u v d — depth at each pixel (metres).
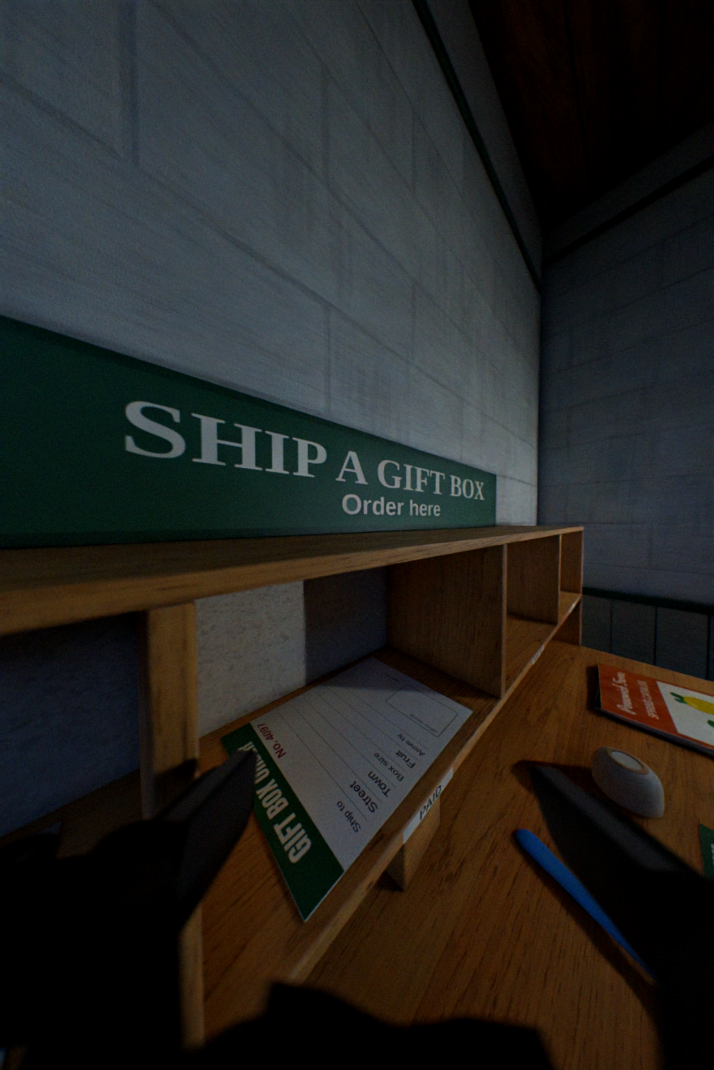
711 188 0.721
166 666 0.079
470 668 0.307
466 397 0.599
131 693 0.201
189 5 0.225
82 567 0.090
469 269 0.596
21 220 0.167
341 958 0.200
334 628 0.337
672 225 0.773
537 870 0.250
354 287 0.360
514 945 0.206
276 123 0.280
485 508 0.605
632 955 0.197
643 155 0.786
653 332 0.805
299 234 0.301
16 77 0.165
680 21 0.575
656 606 0.798
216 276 0.244
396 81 0.411
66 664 0.178
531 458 0.972
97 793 0.186
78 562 0.101
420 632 0.360
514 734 0.408
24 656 0.165
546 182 0.848
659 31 0.587
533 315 0.952
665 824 0.287
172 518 0.198
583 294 0.925
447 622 0.329
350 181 0.352
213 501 0.217
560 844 0.063
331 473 0.299
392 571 0.396
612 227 0.868
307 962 0.116
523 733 0.410
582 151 0.777
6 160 0.163
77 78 0.182
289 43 0.288
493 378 0.706
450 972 0.193
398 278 0.424
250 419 0.236
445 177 0.517
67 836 0.161
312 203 0.312
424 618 0.354
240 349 0.260
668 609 0.786
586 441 0.927
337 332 0.342
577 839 0.057
